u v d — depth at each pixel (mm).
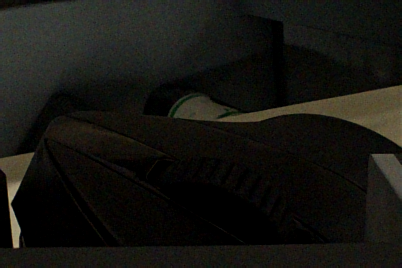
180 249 65
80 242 115
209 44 822
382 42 610
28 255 64
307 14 703
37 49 770
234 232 123
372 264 62
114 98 802
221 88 834
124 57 798
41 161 123
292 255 64
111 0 784
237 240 122
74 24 777
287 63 866
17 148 781
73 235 116
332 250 64
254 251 65
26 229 122
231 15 824
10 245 130
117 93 802
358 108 257
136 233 113
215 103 715
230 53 831
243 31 831
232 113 678
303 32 824
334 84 787
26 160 237
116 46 793
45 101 781
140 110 812
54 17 770
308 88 835
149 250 65
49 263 63
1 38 758
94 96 795
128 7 790
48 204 120
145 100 812
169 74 815
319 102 268
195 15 812
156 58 808
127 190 120
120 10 788
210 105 710
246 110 847
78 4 775
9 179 222
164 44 808
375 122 249
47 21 768
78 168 119
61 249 65
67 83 785
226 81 835
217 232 121
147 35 801
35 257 64
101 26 785
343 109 257
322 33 791
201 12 814
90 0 777
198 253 64
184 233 118
